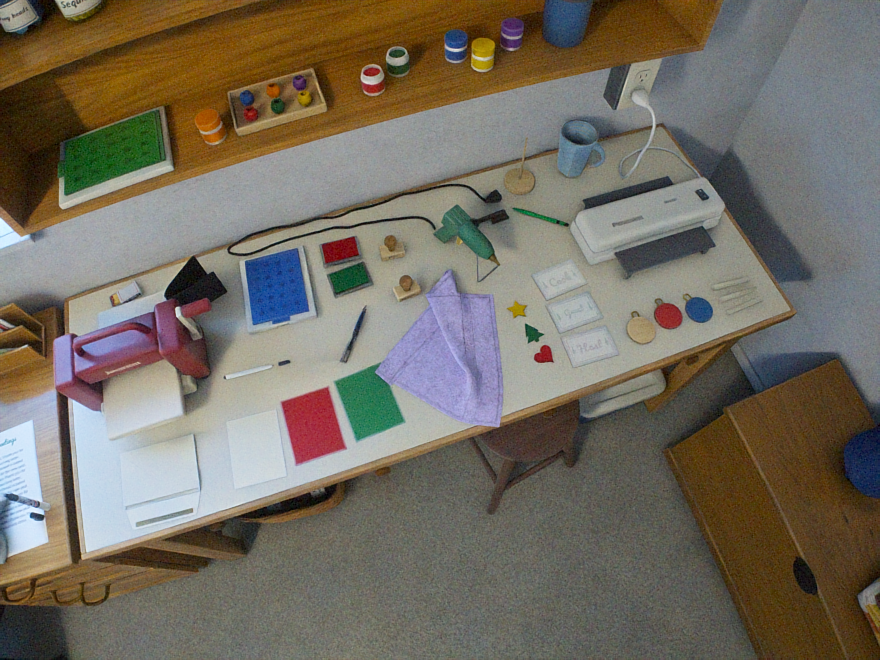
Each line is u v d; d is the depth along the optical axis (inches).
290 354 44.27
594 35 35.92
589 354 43.35
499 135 49.36
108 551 37.89
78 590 51.73
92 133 32.57
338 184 48.21
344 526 67.03
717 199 45.80
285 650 60.99
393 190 51.39
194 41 31.04
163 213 43.89
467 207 50.02
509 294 45.98
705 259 46.95
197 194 43.47
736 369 74.05
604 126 52.82
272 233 49.54
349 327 45.14
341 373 43.42
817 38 45.01
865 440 45.37
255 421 41.87
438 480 69.12
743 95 54.85
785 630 51.79
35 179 32.08
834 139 47.80
